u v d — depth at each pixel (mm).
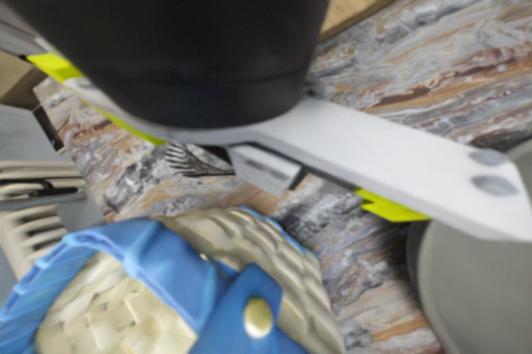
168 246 50
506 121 119
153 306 137
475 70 122
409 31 131
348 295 145
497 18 119
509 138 119
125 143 196
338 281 146
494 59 120
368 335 142
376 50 136
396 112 134
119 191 199
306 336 53
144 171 190
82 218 370
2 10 1076
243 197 164
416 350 134
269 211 159
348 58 141
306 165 53
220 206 170
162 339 124
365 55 138
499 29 119
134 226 53
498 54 119
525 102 116
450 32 125
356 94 140
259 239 95
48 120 726
